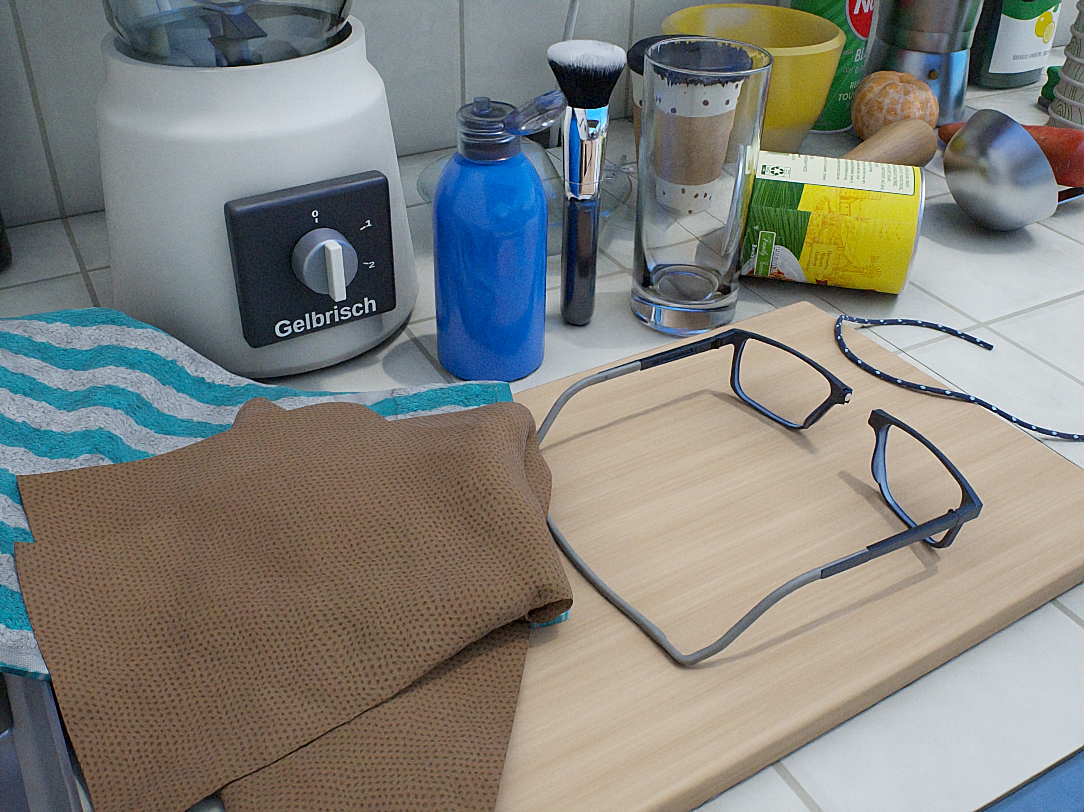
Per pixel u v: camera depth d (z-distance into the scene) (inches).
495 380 21.44
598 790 12.83
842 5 31.84
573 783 12.91
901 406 19.87
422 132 31.70
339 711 13.58
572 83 20.16
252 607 14.45
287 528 15.29
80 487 16.09
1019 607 15.89
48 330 18.92
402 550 14.88
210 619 14.49
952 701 14.93
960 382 21.91
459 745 13.20
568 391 17.93
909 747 14.26
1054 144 28.82
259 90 18.76
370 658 13.88
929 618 15.31
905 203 23.18
